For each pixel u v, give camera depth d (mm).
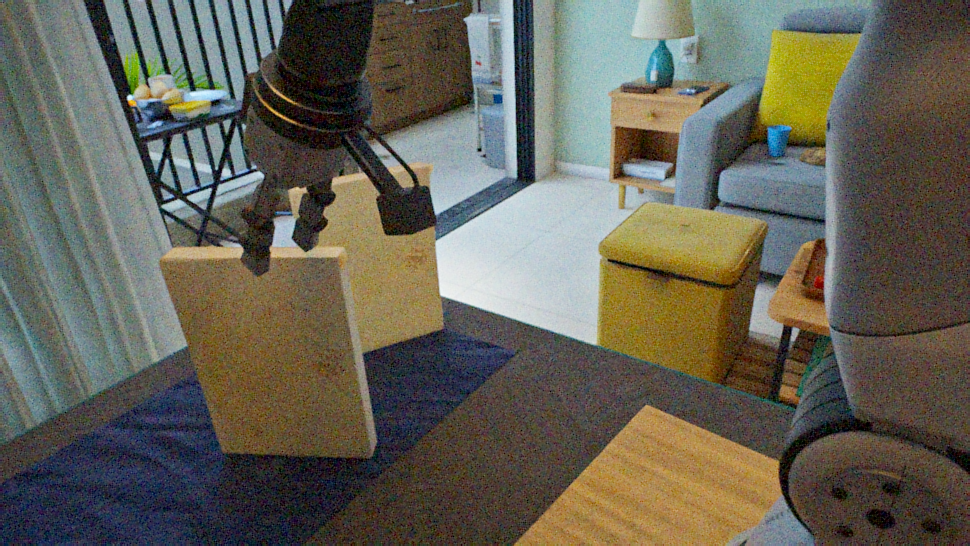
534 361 717
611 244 1781
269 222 412
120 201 1573
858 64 203
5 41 1306
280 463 593
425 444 607
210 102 2143
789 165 2186
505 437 609
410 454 596
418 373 707
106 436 640
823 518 251
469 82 5120
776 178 2126
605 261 1823
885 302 212
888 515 235
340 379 551
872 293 215
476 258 2691
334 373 549
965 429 216
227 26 3698
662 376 680
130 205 1578
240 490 566
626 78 3167
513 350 738
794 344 1726
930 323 204
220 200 2995
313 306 518
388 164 3931
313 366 547
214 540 518
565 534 488
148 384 717
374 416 646
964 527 224
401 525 523
